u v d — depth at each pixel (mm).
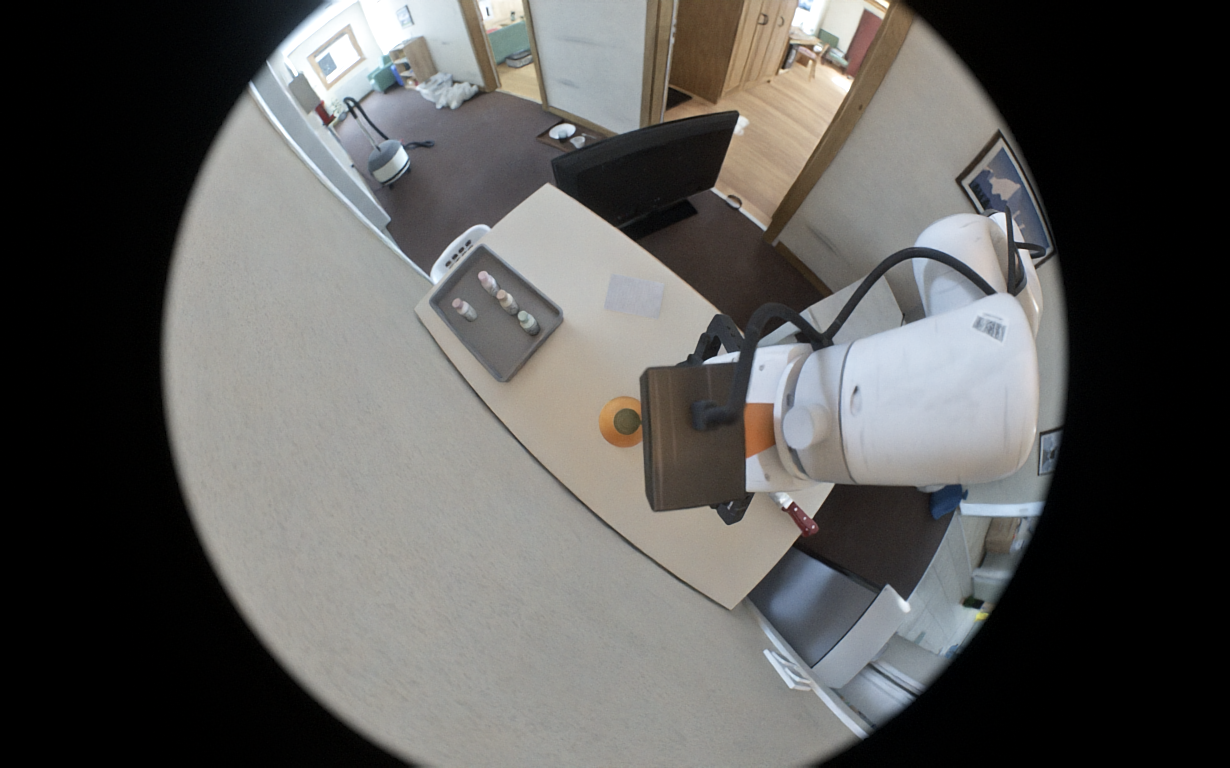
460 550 199
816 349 149
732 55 1438
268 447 84
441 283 695
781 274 1622
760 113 2037
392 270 799
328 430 159
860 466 94
